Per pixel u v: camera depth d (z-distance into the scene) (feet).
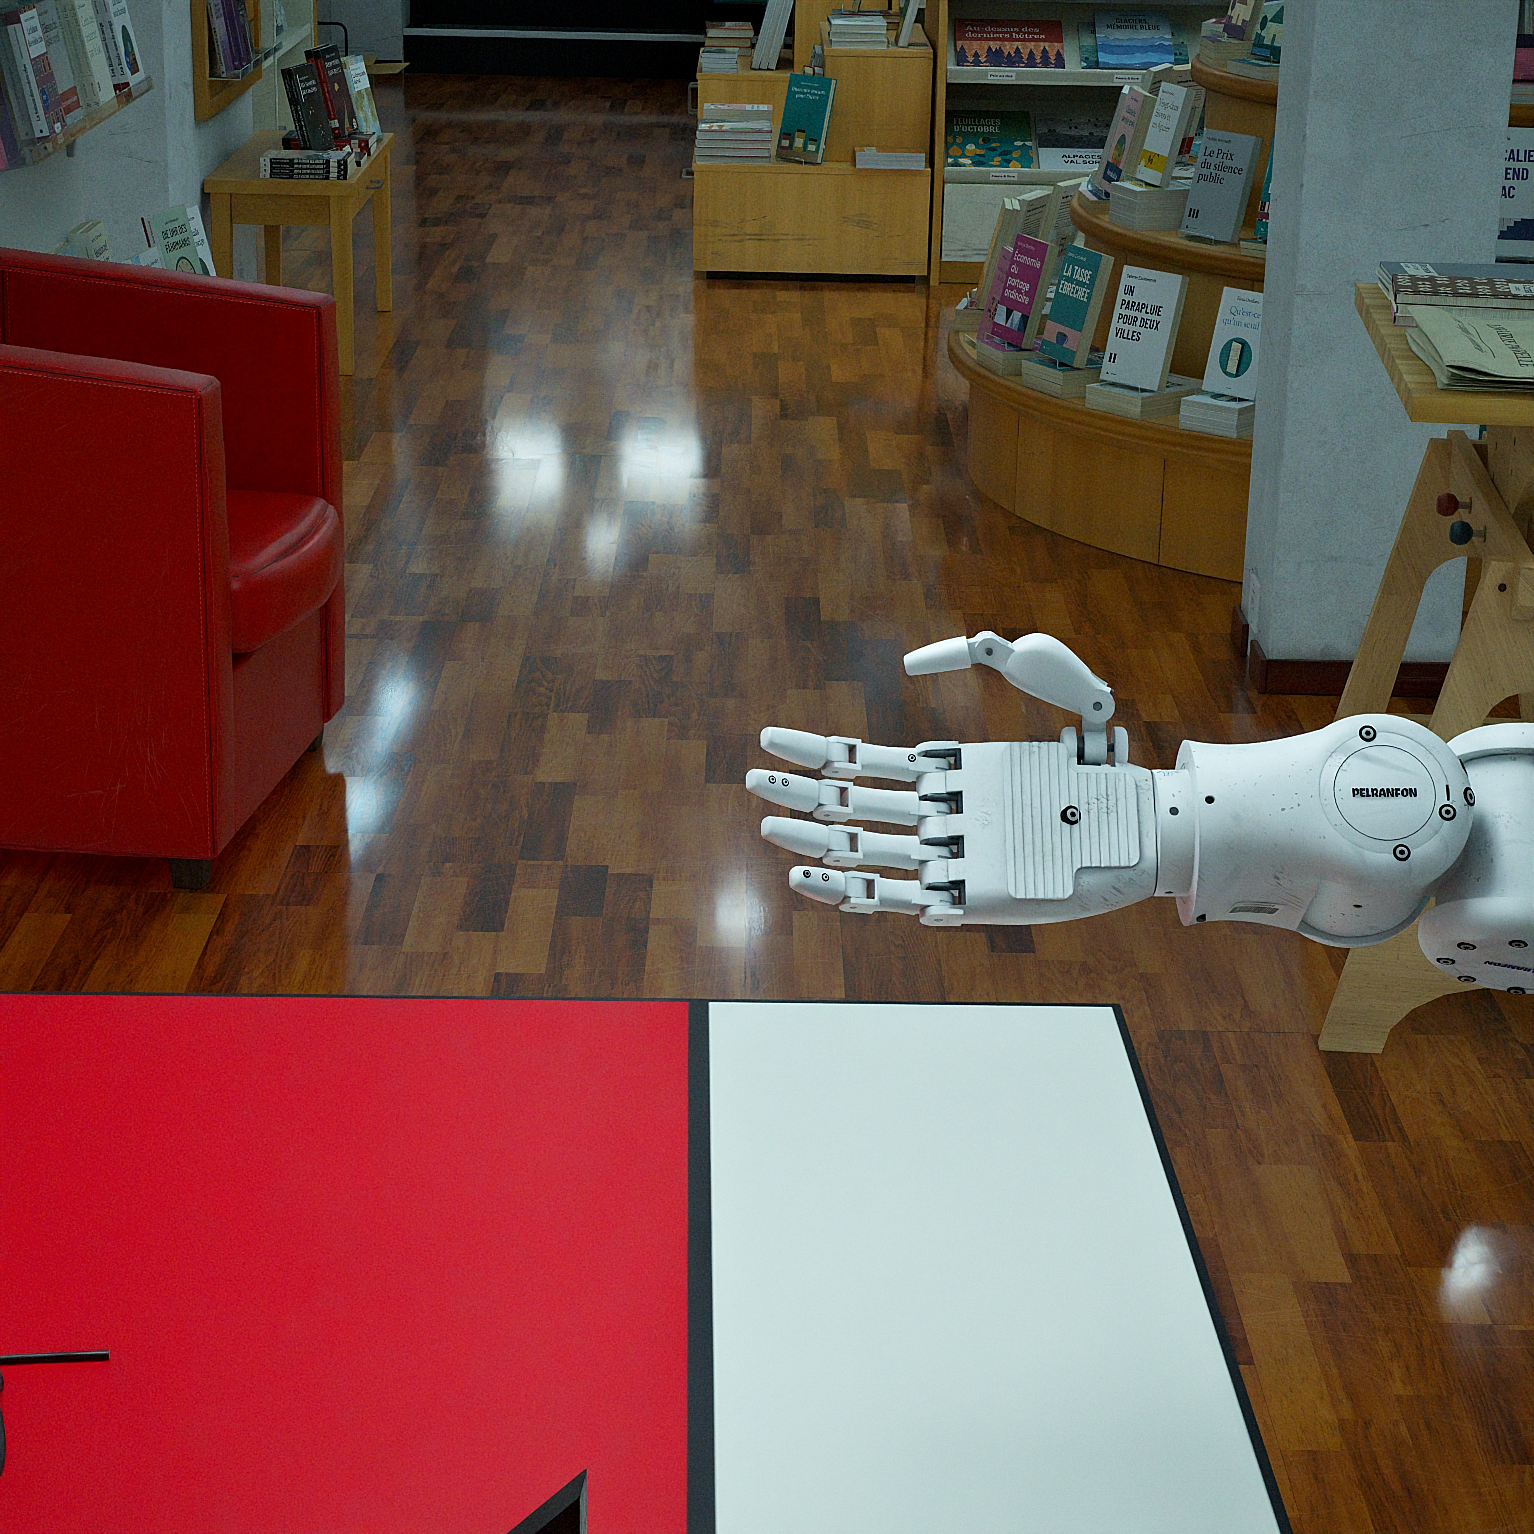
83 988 13.482
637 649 18.411
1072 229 24.173
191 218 19.723
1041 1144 5.905
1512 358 12.432
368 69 39.752
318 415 15.872
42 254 16.009
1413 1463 10.079
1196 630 19.040
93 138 23.586
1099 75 29.509
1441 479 14.499
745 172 29.633
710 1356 5.128
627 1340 5.171
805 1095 6.088
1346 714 14.873
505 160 37.188
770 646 18.528
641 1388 5.027
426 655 18.205
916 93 29.767
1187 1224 5.609
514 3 45.835
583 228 32.661
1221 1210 11.732
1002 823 4.495
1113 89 30.781
